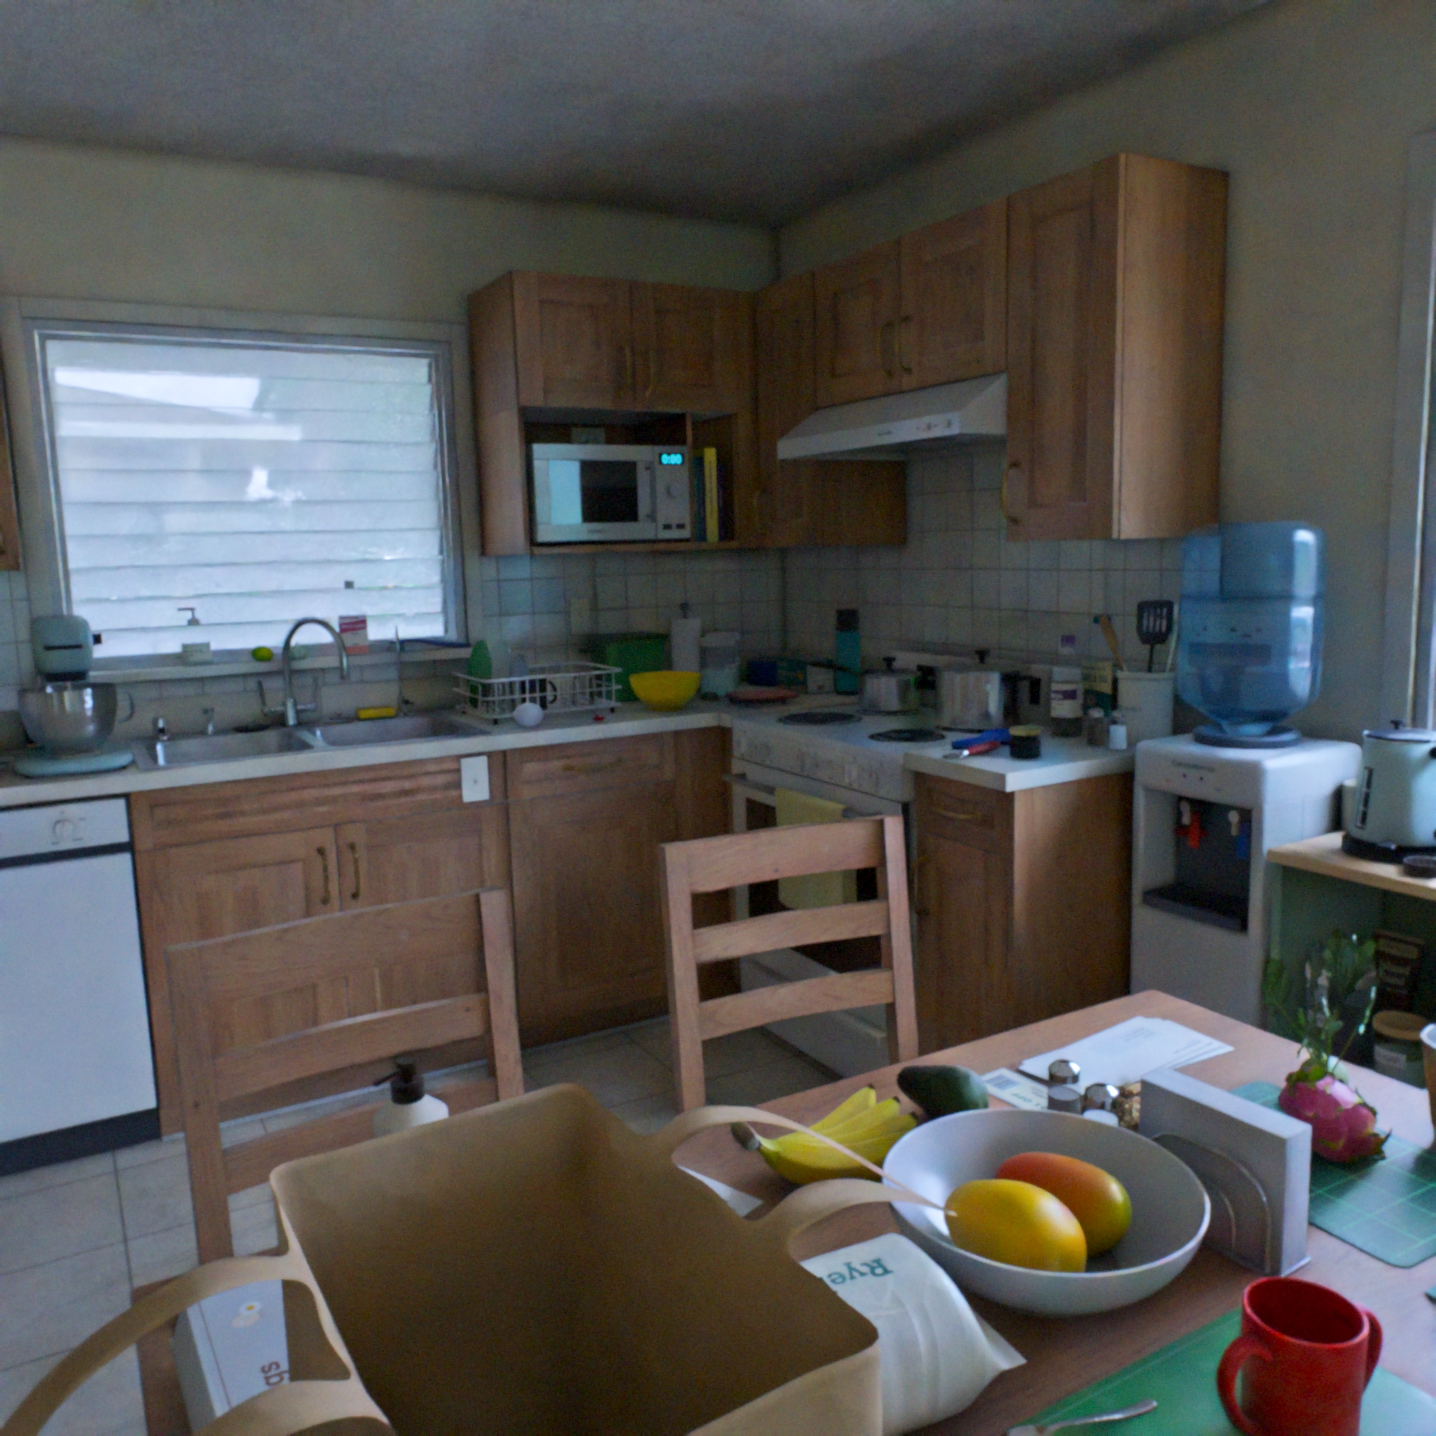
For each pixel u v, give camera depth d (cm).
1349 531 238.7
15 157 297.4
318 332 335.3
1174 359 252.4
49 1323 221.6
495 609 369.9
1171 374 252.4
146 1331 53.2
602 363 338.7
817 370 335.1
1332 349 238.2
